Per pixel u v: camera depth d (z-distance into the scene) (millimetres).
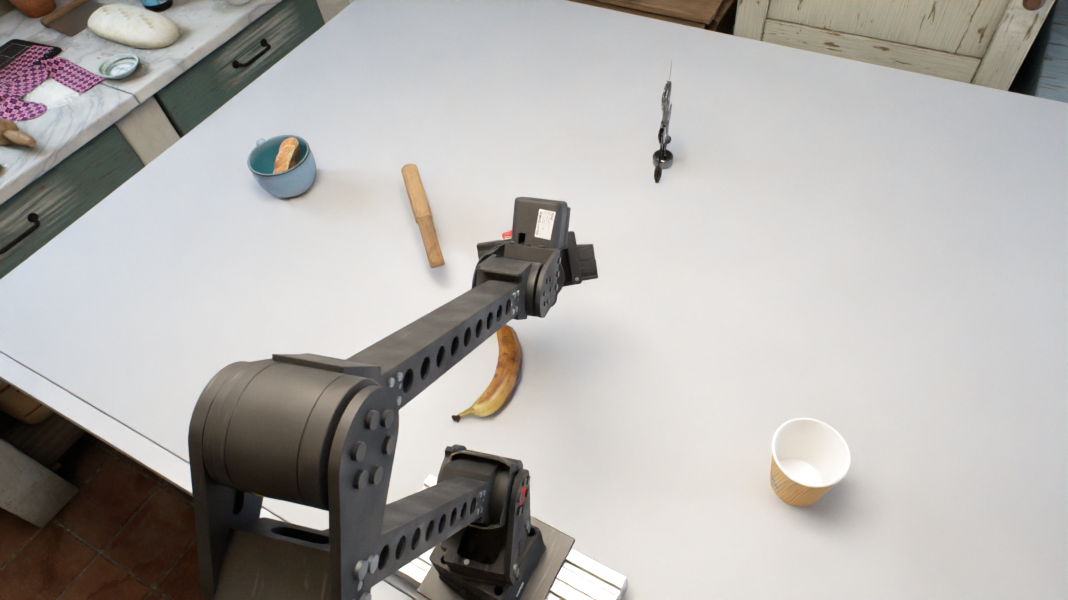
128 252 1270
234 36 1857
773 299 1091
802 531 869
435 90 1505
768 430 956
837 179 1242
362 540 361
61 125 1583
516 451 966
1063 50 1591
